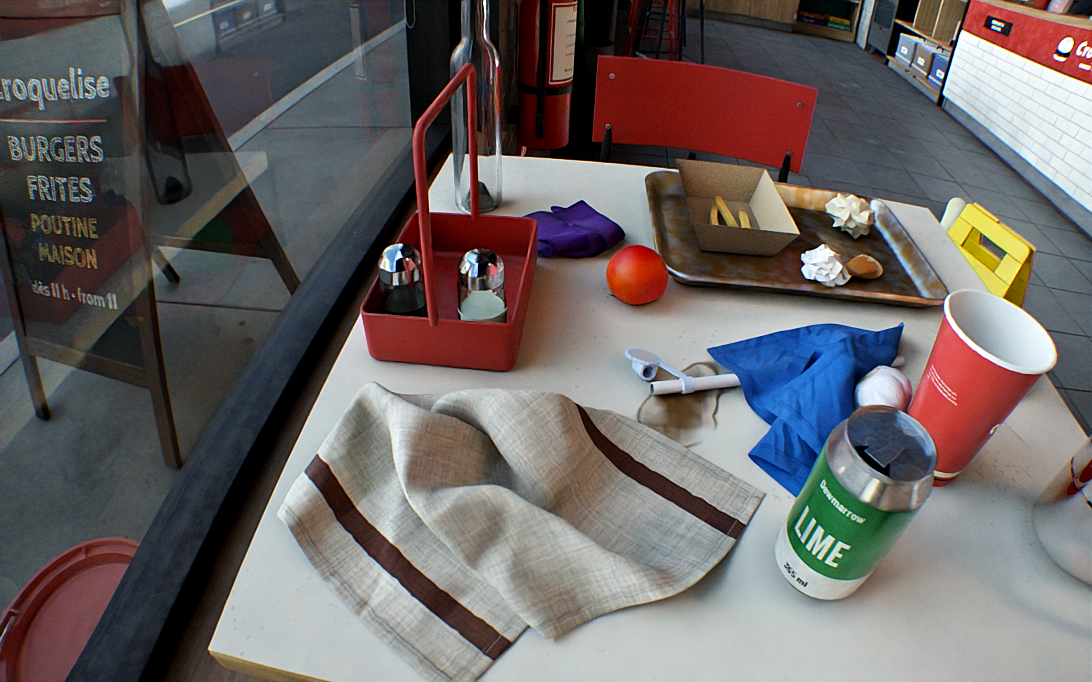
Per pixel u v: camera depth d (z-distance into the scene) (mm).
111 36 935
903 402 438
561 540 355
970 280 653
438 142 1217
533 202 728
